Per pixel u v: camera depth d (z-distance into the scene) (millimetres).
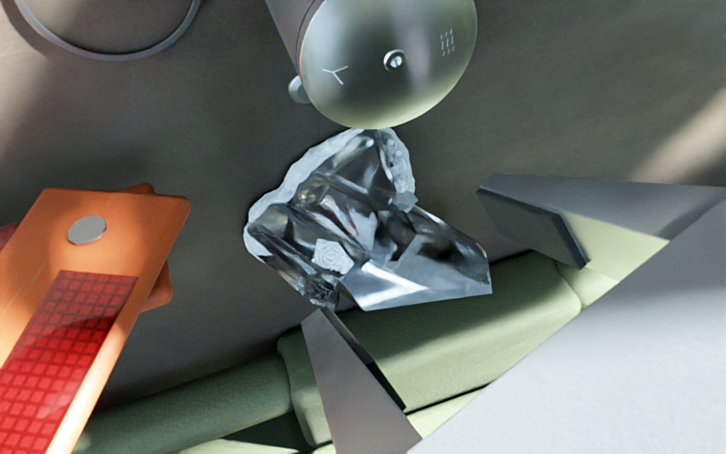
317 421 276
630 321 70
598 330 72
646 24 232
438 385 286
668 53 244
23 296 165
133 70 188
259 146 218
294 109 212
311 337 150
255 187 229
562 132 255
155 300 169
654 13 230
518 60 226
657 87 254
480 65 222
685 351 63
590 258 139
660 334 67
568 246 139
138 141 203
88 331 155
